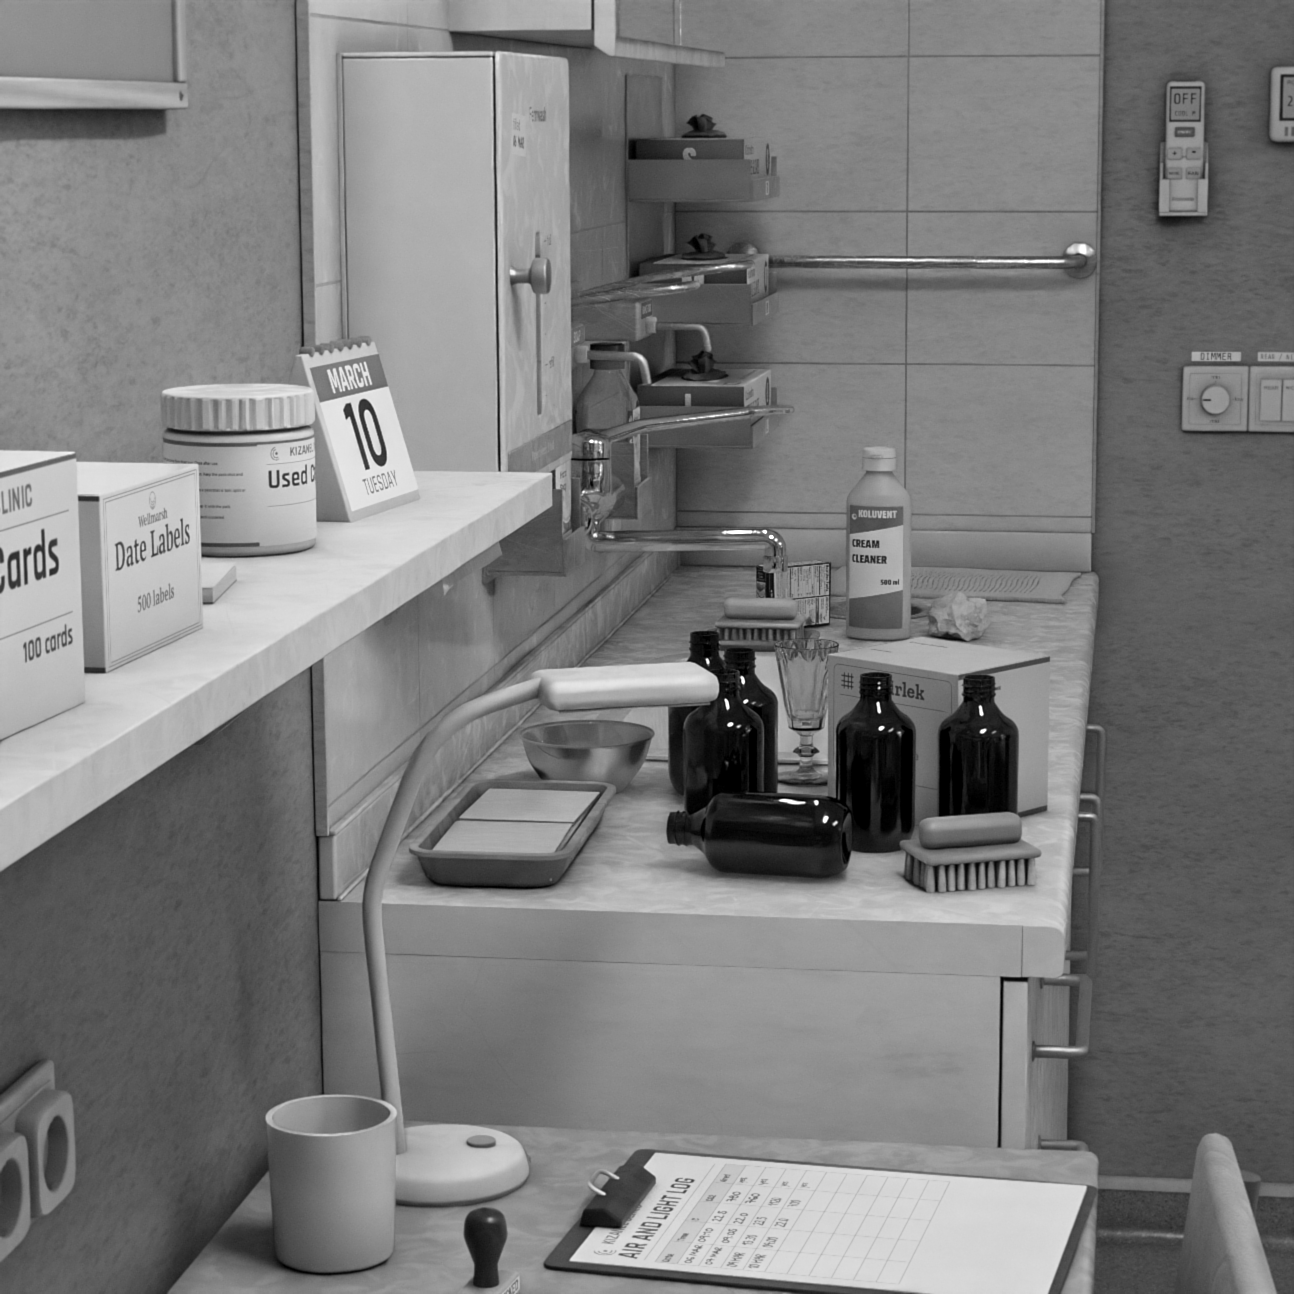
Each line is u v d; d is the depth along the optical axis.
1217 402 3.810
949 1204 2.024
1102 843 3.384
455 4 2.596
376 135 2.245
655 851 2.422
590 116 3.278
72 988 1.748
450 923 2.261
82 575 1.282
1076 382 3.850
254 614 1.440
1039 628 3.464
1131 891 3.958
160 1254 1.919
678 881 2.327
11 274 1.629
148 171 1.851
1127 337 3.839
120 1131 1.837
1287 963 3.943
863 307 3.875
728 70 3.850
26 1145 1.613
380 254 2.260
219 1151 2.041
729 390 3.546
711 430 3.544
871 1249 1.945
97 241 1.763
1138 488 3.869
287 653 1.387
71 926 1.745
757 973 2.232
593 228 3.311
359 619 1.516
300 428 1.640
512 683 2.900
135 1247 1.870
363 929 2.050
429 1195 2.034
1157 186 3.803
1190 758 3.917
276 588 1.519
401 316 2.265
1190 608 3.885
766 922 2.224
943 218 3.840
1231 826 3.924
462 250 2.250
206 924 2.001
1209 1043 3.976
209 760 2.000
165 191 1.884
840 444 3.908
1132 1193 4.022
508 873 2.299
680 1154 2.128
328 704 2.259
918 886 2.308
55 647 1.193
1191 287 3.817
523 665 2.948
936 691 2.470
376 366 1.855
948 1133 2.230
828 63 3.830
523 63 2.304
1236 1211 1.776
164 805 1.909
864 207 3.853
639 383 3.620
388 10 2.392
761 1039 2.240
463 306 2.257
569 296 2.511
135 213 1.829
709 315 3.522
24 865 1.668
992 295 3.847
